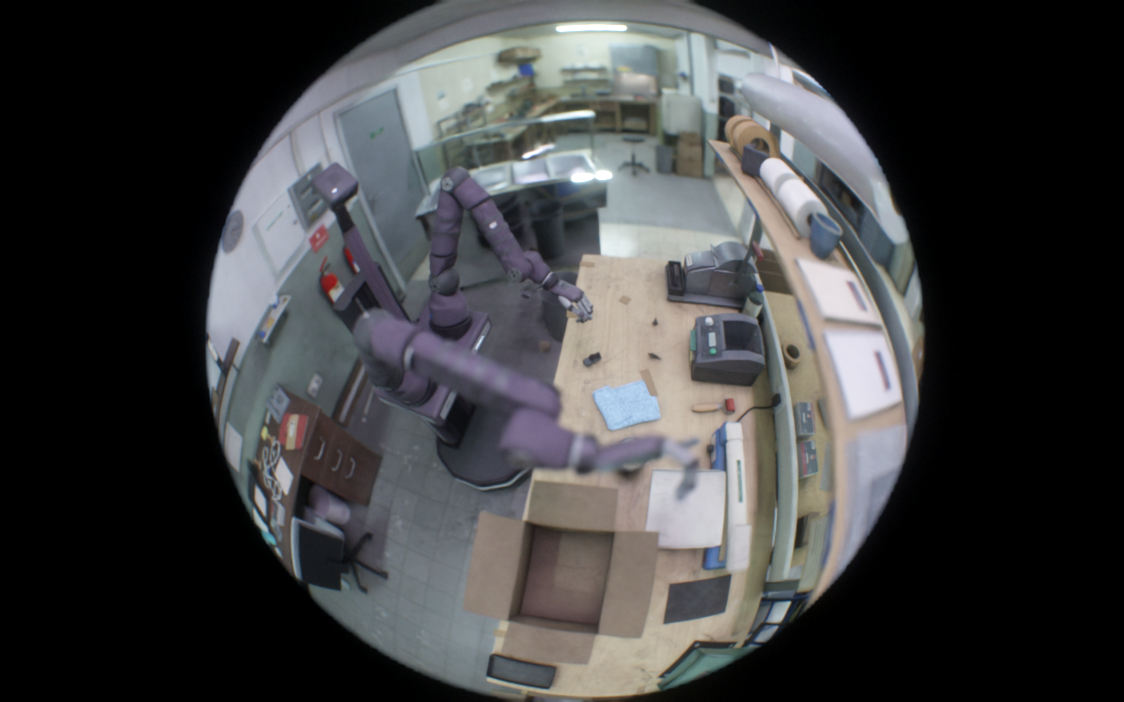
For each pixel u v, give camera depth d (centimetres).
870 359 30.5
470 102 333.4
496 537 66.6
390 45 129.6
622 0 108.2
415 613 114.6
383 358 50.2
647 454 40.5
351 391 220.1
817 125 35.0
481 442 165.1
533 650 44.0
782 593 78.7
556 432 43.8
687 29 128.9
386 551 142.9
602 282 140.3
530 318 251.9
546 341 236.4
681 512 73.4
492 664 47.9
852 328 36.1
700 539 67.3
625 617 49.0
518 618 56.5
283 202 113.4
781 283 158.3
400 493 170.4
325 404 193.8
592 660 49.8
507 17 137.0
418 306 276.4
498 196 205.7
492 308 263.2
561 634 48.9
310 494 139.9
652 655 48.0
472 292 278.6
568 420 102.4
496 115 418.9
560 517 70.0
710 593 59.9
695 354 101.8
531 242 249.2
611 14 128.2
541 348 229.5
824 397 31.5
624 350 117.1
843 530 18.1
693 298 127.2
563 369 114.7
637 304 130.4
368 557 137.6
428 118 262.1
